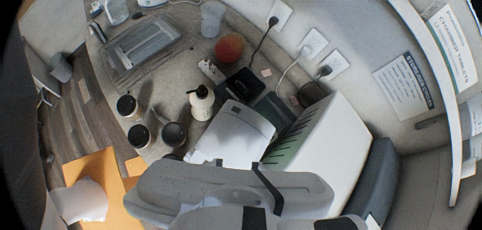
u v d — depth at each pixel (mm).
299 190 135
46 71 674
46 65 678
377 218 252
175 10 614
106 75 436
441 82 83
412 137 334
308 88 589
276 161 376
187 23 603
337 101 405
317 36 423
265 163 428
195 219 61
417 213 178
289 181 148
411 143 346
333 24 363
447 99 80
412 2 138
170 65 521
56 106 894
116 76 421
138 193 102
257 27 574
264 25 549
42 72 582
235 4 560
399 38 232
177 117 474
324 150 341
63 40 784
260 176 148
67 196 170
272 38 571
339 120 384
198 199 105
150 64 501
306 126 411
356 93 454
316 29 413
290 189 137
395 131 392
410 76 258
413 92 270
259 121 321
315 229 62
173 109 478
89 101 1097
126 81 456
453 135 79
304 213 104
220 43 505
